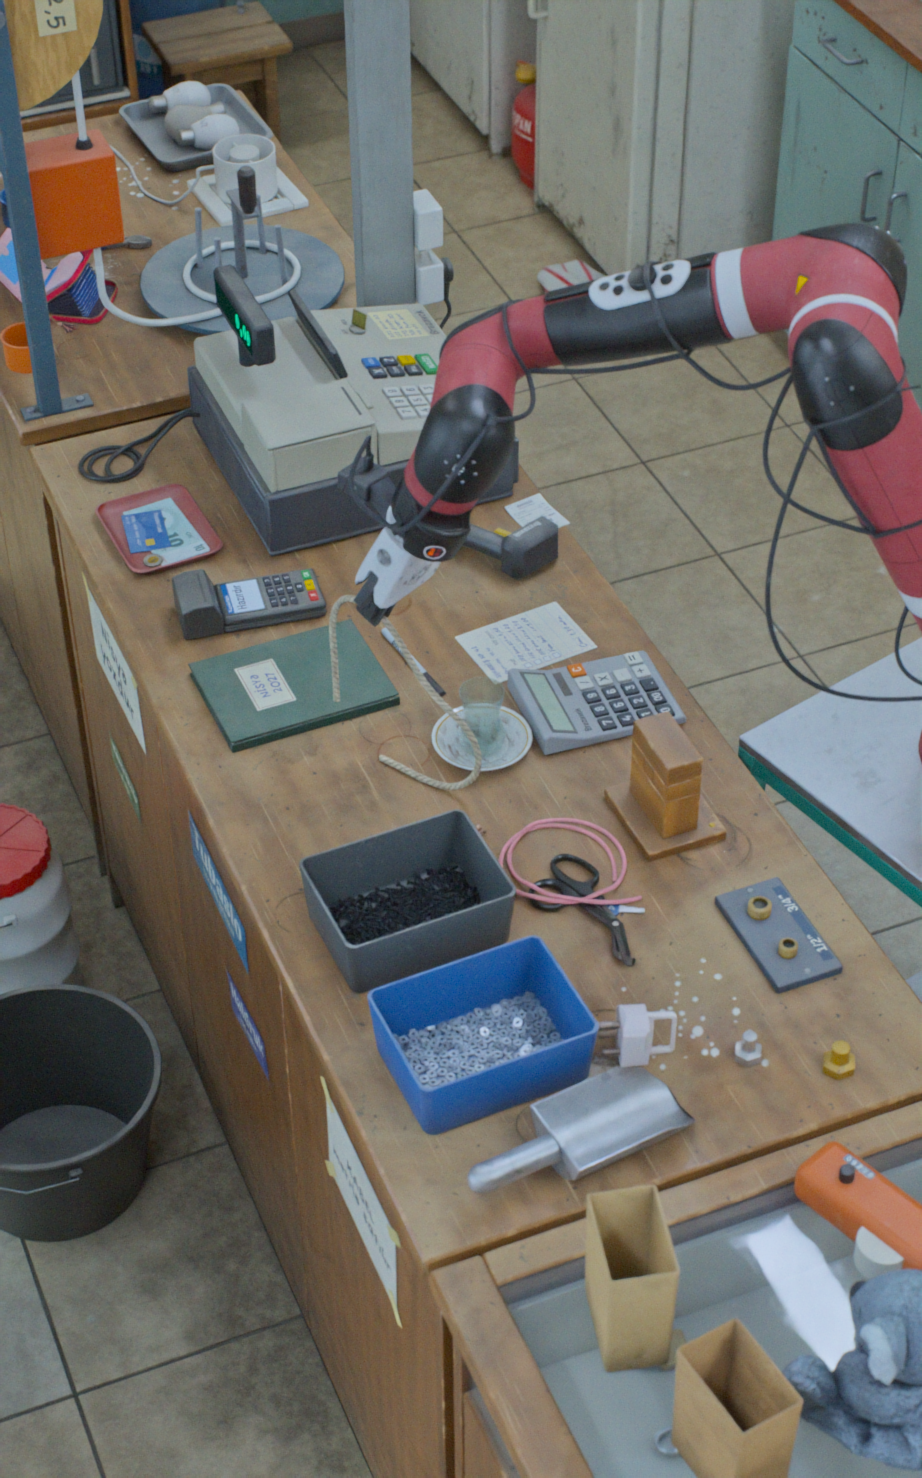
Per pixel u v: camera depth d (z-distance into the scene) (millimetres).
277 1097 2981
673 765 2662
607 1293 2150
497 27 5572
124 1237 3463
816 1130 2445
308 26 6219
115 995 3810
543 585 3102
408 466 2502
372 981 2570
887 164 4507
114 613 3068
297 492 3092
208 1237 3462
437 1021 2539
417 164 5793
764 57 4941
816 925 2650
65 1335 3341
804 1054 2513
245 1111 3248
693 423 4968
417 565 2589
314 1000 2576
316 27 6230
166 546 3162
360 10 3117
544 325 2483
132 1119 3334
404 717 2914
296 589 3057
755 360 5140
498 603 3075
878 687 2953
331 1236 2888
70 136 3285
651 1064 2505
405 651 2715
